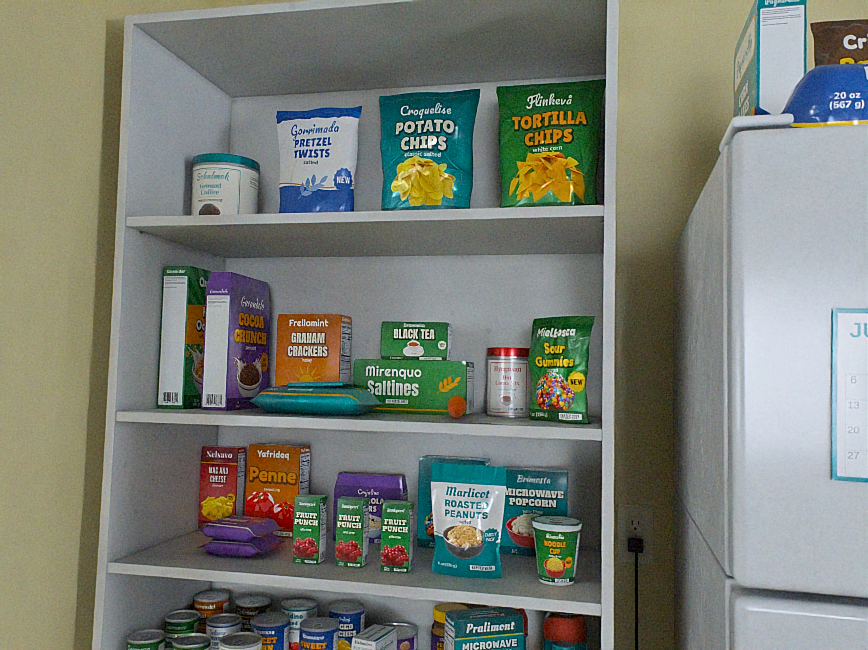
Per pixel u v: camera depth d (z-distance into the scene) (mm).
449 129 1531
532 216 1262
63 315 1377
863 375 765
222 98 1781
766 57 1143
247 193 1609
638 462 1572
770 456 781
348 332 1627
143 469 1491
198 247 1653
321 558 1405
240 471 1684
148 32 1486
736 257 805
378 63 1599
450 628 1383
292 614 1594
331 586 1295
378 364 1550
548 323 1375
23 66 1284
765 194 800
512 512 1512
